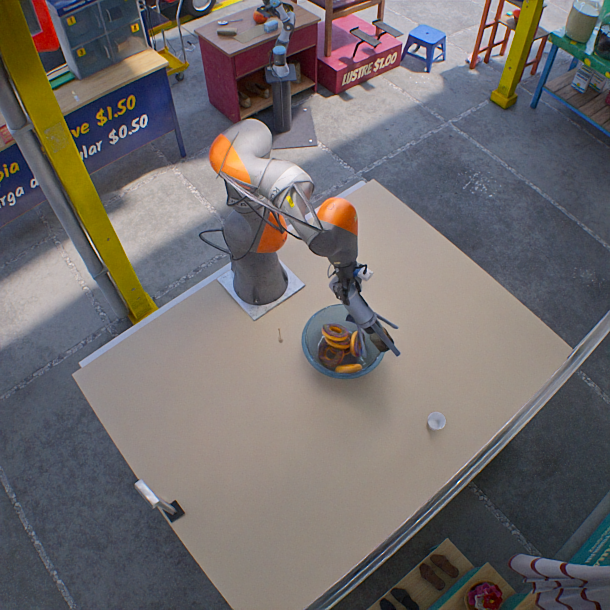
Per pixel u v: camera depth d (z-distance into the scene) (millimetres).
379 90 4404
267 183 1498
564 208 3738
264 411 1965
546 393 1275
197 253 3470
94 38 2954
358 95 4360
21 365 3029
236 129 1511
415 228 2424
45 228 3591
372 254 2343
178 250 3483
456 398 1997
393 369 2058
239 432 1921
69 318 3205
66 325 3179
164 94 3392
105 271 2645
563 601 1035
